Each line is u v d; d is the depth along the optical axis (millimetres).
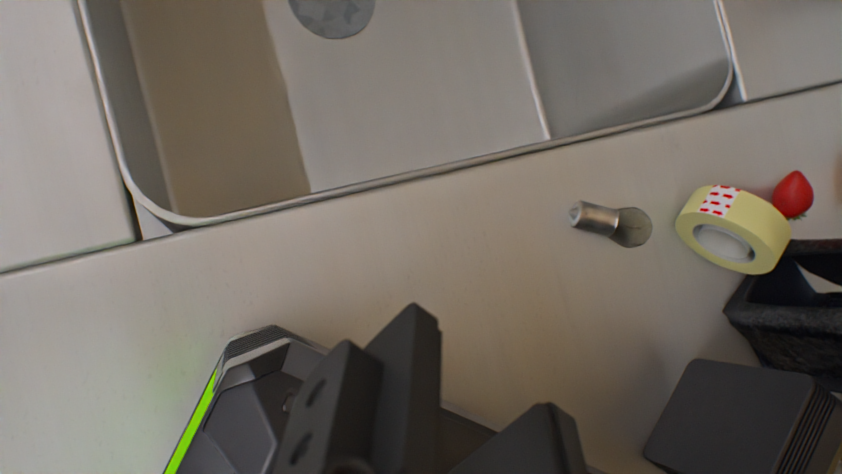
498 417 342
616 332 364
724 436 318
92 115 300
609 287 366
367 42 586
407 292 334
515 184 355
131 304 298
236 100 551
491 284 347
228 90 550
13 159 290
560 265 359
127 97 390
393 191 336
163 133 533
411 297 334
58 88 298
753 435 304
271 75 560
